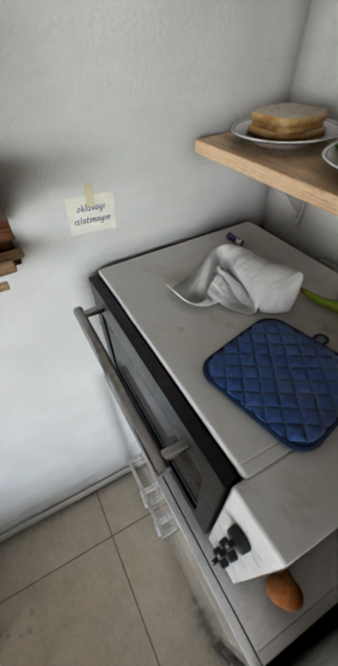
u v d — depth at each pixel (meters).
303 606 0.533
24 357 0.729
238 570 0.462
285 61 0.556
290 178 0.413
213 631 0.954
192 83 0.507
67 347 0.775
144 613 1.181
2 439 0.898
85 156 0.504
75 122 0.466
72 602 1.214
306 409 0.382
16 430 0.901
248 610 0.533
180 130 0.549
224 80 0.528
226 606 0.539
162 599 1.206
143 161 0.554
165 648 1.112
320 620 0.594
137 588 1.233
